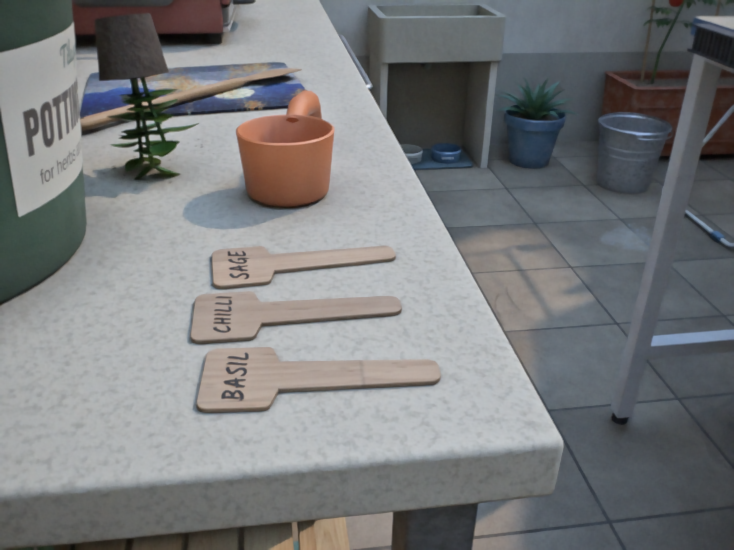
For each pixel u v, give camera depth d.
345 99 0.786
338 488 0.302
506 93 2.926
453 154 3.021
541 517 1.353
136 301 0.407
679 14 3.095
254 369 0.347
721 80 3.173
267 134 0.553
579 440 1.543
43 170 0.397
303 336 0.378
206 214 0.513
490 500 0.320
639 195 2.765
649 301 1.424
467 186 2.822
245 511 0.301
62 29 0.393
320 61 0.950
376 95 2.862
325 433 0.312
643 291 1.433
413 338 0.377
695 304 2.049
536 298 2.069
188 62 0.937
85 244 0.469
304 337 0.377
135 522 0.295
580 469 1.466
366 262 0.448
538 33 3.050
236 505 0.299
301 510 0.306
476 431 0.314
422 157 3.099
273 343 0.372
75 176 0.438
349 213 0.517
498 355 0.364
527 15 3.005
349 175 0.584
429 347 0.370
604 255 2.313
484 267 2.231
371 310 0.396
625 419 1.583
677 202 1.317
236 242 0.474
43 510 0.285
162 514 0.295
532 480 0.317
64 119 0.410
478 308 0.404
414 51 2.682
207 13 1.006
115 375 0.346
